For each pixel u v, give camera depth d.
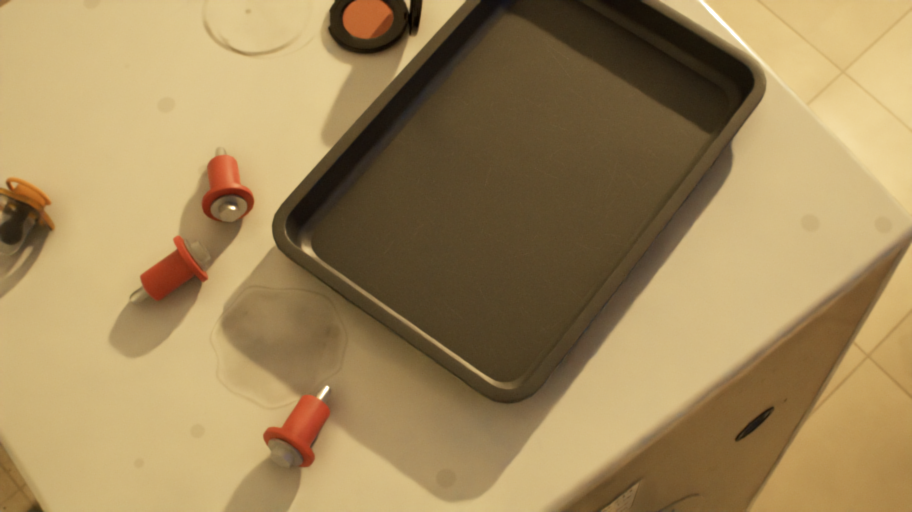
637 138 1.018
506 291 0.974
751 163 1.012
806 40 2.052
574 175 1.007
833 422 1.819
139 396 0.955
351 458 0.934
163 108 1.044
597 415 0.941
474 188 1.005
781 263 0.981
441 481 0.926
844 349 1.189
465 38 1.046
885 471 1.790
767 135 1.021
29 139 1.037
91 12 1.081
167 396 0.954
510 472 0.927
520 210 0.998
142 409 0.951
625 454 0.932
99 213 1.010
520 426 0.940
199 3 1.080
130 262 0.994
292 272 0.988
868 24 2.061
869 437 1.809
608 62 1.044
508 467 0.929
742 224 0.993
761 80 1.003
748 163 1.013
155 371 0.961
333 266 0.984
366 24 1.062
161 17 1.076
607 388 0.948
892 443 1.805
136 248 0.999
